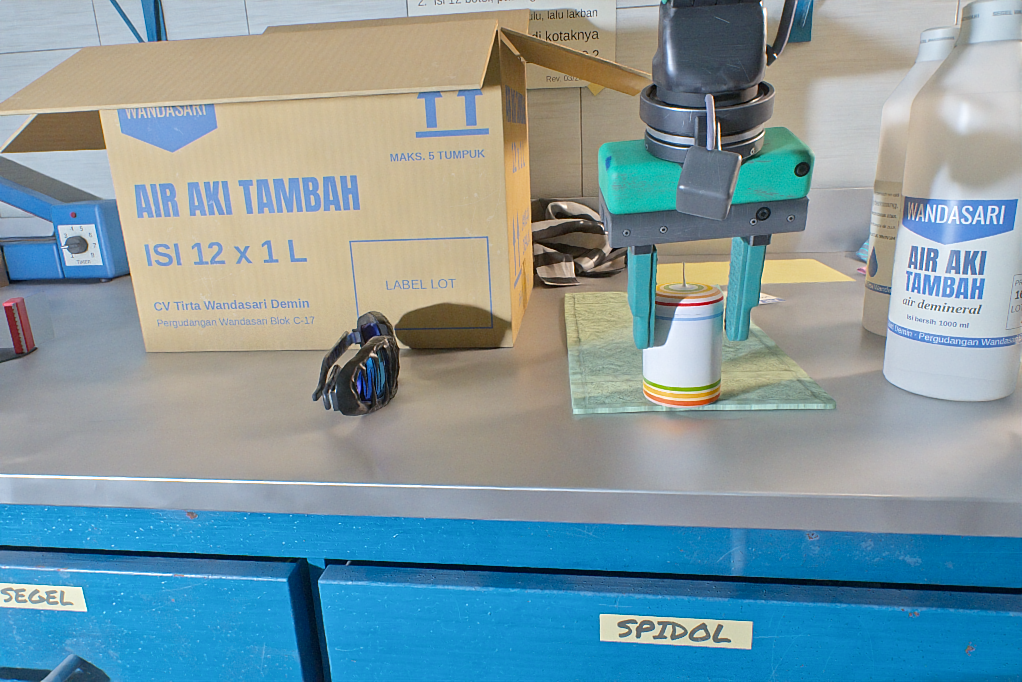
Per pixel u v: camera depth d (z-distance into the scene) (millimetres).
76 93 516
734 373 535
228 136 615
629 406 482
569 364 576
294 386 566
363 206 619
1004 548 375
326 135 606
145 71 540
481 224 613
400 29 564
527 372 573
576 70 718
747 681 402
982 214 437
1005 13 424
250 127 610
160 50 577
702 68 347
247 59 541
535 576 418
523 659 419
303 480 408
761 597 390
